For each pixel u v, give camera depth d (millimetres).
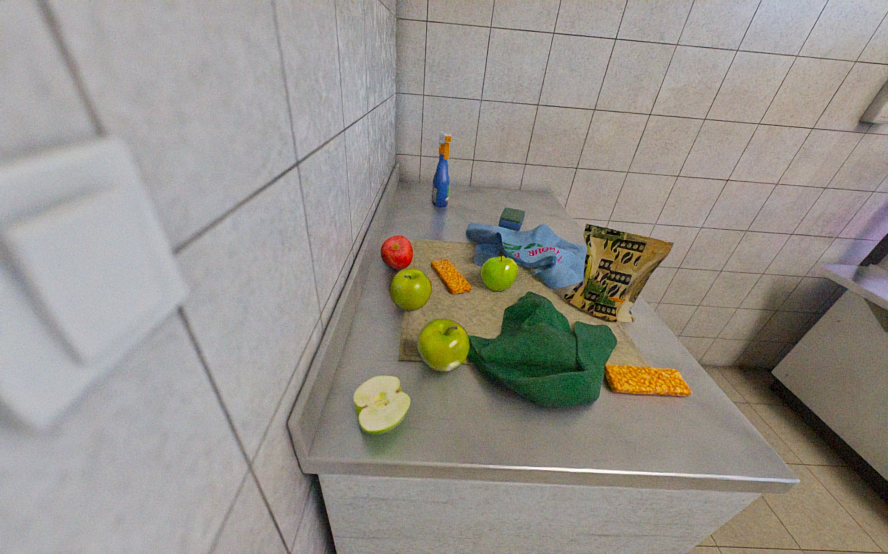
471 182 1293
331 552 603
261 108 260
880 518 1235
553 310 584
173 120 173
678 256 1468
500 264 653
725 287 1558
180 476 196
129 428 159
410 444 409
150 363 169
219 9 204
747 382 1760
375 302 641
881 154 1227
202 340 208
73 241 111
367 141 689
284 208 313
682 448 432
